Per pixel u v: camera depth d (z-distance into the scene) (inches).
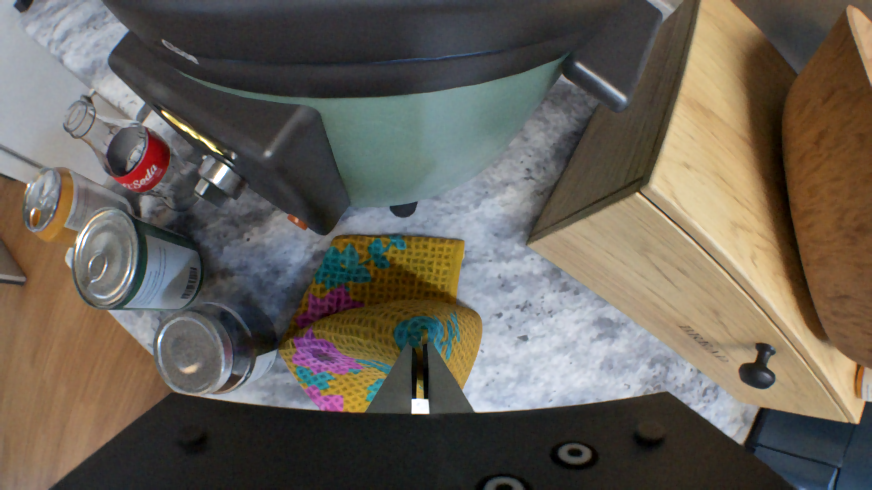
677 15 9.69
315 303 12.20
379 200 11.05
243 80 4.68
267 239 12.76
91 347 41.56
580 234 10.29
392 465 2.06
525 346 13.41
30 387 37.95
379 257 12.72
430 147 7.80
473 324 11.76
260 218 12.82
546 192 14.27
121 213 8.16
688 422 2.25
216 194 8.53
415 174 9.29
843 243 4.57
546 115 14.75
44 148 23.65
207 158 8.12
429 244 12.97
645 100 9.14
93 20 12.74
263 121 5.35
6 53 13.61
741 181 6.96
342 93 5.05
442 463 2.09
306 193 7.33
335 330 9.64
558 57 5.64
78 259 7.73
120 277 7.91
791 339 7.04
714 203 6.72
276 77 4.55
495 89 6.04
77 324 41.55
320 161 7.00
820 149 4.91
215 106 5.28
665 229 7.41
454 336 9.57
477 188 13.93
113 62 5.16
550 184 14.34
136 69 5.18
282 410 2.64
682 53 7.87
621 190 7.88
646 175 6.84
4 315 38.41
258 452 2.04
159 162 9.13
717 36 7.69
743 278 6.75
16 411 36.35
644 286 10.59
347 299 12.48
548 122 14.71
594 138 12.58
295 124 5.46
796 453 10.53
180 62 4.48
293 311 12.57
